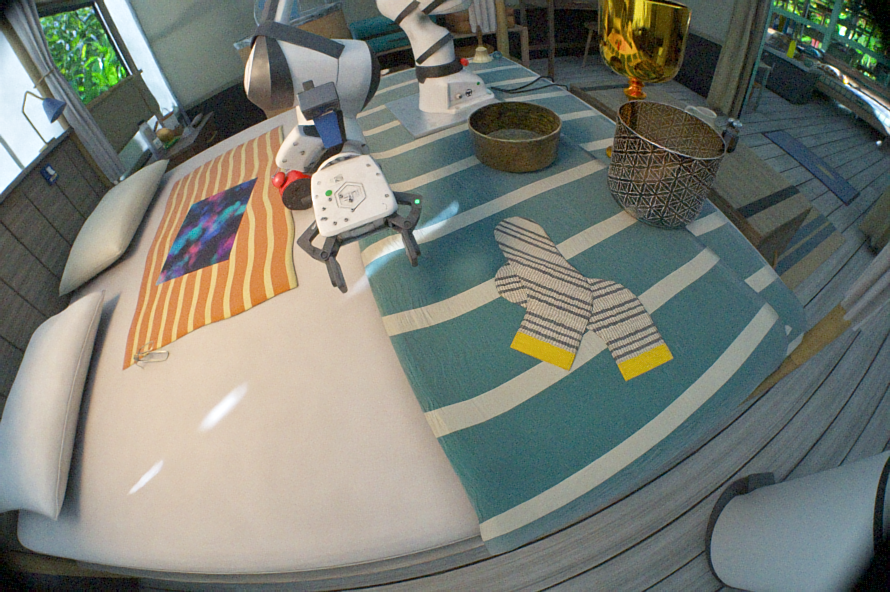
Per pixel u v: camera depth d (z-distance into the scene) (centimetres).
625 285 48.5
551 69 226.1
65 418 40.4
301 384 47.5
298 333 53.0
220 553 32.1
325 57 34.3
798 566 25.4
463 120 83.5
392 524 34.4
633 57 43.7
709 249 49.5
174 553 31.5
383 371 47.1
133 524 33.6
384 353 48.8
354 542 33.5
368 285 56.7
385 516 35.0
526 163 64.3
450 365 44.7
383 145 83.0
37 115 66.3
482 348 46.4
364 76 38.2
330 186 40.8
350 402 44.9
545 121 70.5
